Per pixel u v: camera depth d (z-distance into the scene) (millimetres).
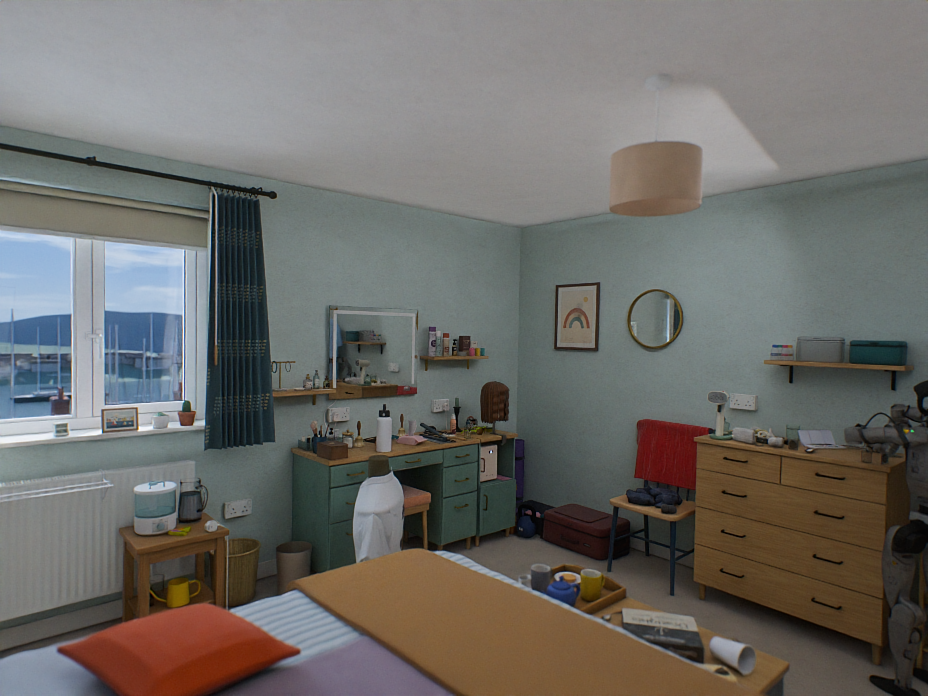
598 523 3969
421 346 4225
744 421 3521
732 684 1438
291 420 3582
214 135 2684
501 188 3550
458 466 3858
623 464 4149
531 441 4798
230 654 1397
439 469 3797
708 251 3676
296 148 2847
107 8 1641
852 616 2734
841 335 3142
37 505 2682
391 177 3344
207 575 3288
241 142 2775
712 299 3660
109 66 2003
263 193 3287
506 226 4756
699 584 3317
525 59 1883
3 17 1707
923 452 2410
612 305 4205
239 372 3204
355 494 3341
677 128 2483
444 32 1724
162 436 3106
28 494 2658
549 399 4651
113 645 1372
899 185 2952
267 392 3300
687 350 3785
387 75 2018
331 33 1744
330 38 1773
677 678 1445
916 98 2154
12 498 2618
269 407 3301
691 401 3768
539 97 2181
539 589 2286
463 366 4502
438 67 1950
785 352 3348
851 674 2622
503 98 2196
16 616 2646
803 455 2866
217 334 3108
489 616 1740
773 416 3399
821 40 1744
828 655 2771
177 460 3159
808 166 3007
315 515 3363
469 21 1661
